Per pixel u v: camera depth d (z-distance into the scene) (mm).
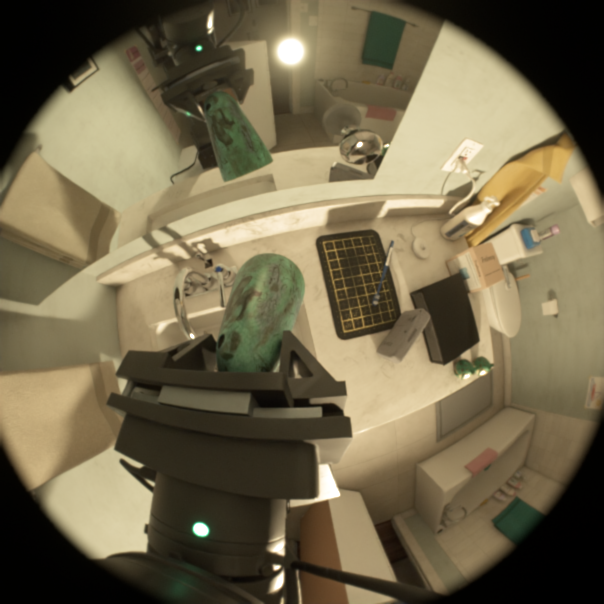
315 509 1049
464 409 1236
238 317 122
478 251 374
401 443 1226
